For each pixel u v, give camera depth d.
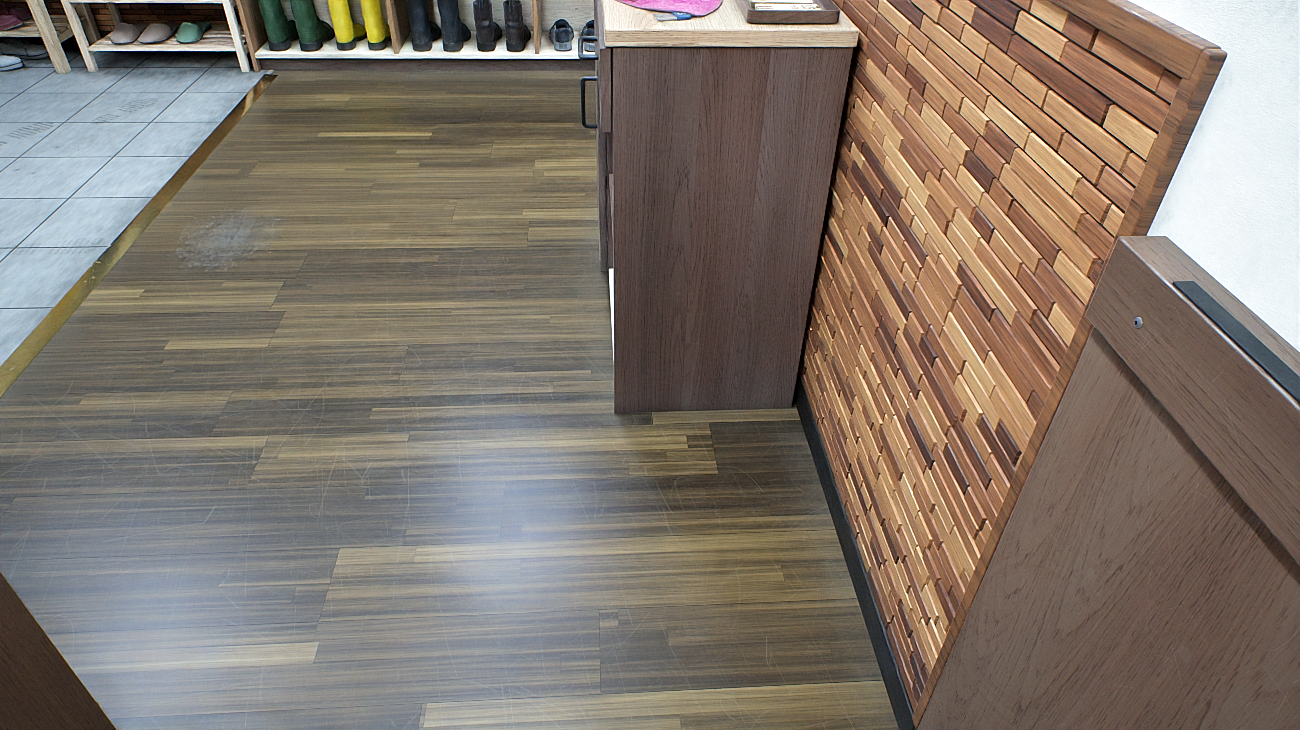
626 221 1.478
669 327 1.630
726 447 1.685
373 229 2.372
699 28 1.279
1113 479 0.668
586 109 3.150
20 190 2.506
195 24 3.404
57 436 1.666
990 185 0.911
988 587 0.887
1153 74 0.644
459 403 1.775
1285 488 0.487
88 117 2.968
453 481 1.592
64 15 3.456
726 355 1.683
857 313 1.379
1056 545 0.753
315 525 1.497
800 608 1.379
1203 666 0.573
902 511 1.197
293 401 1.767
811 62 1.323
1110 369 0.668
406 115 3.062
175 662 1.275
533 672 1.275
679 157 1.409
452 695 1.242
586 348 1.942
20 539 1.457
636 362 1.679
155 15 3.551
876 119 1.262
